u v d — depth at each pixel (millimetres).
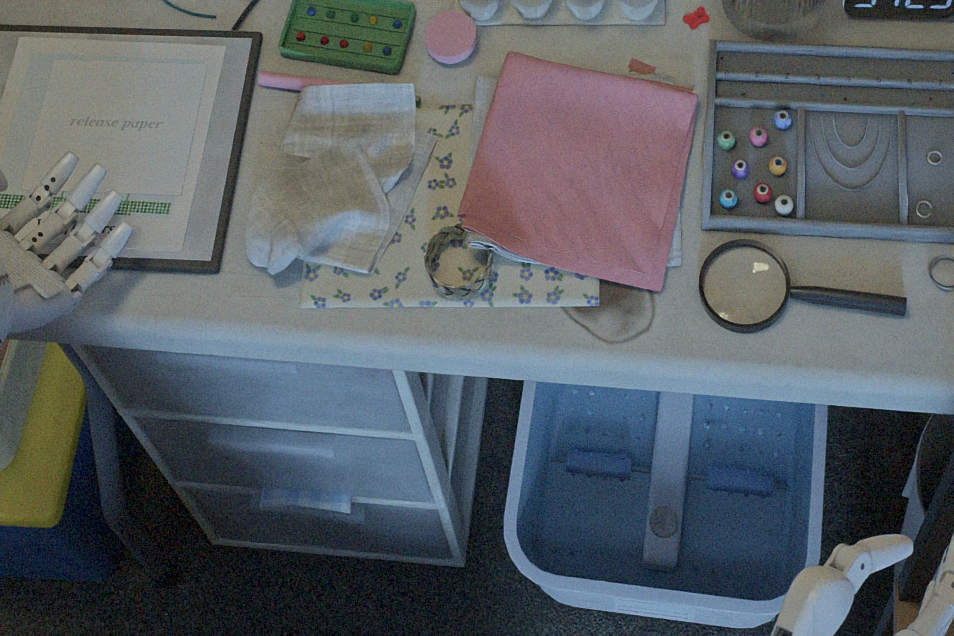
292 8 1189
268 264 1073
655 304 1069
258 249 1083
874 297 1050
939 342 1046
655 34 1173
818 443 1651
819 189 1099
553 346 1059
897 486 1780
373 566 1766
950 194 1092
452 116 1146
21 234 1110
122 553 1787
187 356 1476
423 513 1792
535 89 1140
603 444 1784
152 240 1102
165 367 1473
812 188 1100
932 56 1139
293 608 1748
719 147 1119
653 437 1785
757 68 1149
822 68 1146
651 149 1117
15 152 1142
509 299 1075
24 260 992
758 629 1712
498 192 1102
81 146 1142
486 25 1185
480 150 1117
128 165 1132
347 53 1175
